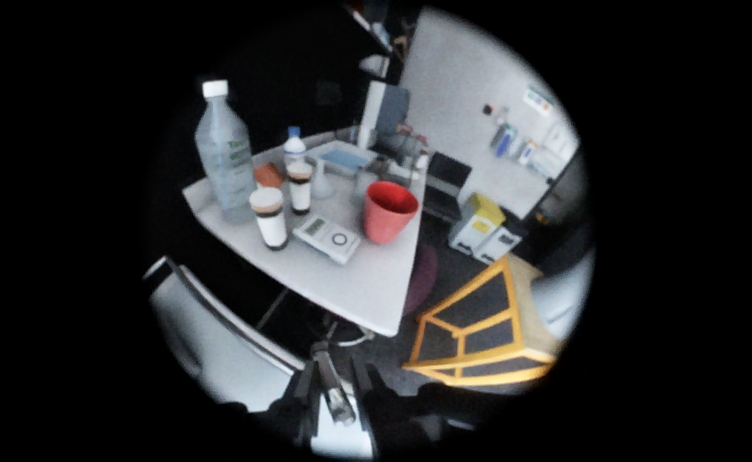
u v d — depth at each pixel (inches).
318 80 16.77
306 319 28.78
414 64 42.46
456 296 29.00
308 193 12.17
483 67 34.84
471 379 24.33
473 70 36.85
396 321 8.84
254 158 14.15
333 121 25.32
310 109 18.74
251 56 8.20
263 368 5.99
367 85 29.33
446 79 42.20
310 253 10.83
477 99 42.34
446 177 59.94
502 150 46.14
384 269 11.35
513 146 46.00
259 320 27.50
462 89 42.31
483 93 40.25
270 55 9.56
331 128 25.87
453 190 66.51
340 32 11.61
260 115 12.64
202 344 5.54
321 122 22.45
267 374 5.85
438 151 59.20
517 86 33.53
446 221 76.85
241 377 5.29
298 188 11.21
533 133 39.89
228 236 9.88
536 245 97.97
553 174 43.57
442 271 58.28
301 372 2.62
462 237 63.22
